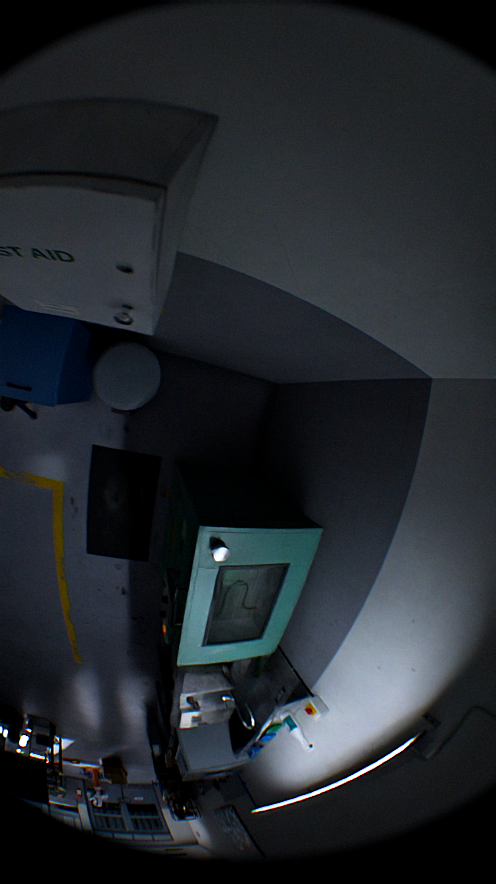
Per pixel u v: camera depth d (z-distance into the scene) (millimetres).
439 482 668
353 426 1097
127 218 146
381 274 344
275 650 1151
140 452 1627
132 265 227
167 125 109
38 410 1316
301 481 1380
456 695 302
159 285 340
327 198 222
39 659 1318
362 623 759
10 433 1241
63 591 1458
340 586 930
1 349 703
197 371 1708
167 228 205
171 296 641
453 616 468
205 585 846
